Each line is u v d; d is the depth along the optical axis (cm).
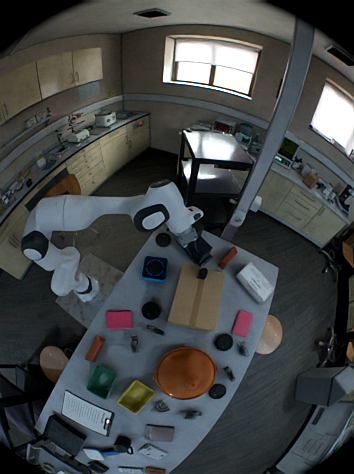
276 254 203.8
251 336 81.3
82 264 108.8
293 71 20.9
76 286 75.4
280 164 177.1
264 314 87.9
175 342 79.3
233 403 111.3
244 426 92.0
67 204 39.5
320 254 209.7
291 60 17.3
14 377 88.6
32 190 131.0
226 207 238.6
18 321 131.6
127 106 238.3
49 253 54.0
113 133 200.4
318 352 131.4
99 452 31.5
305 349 136.8
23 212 130.6
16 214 121.9
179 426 52.3
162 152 303.5
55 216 38.3
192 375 54.6
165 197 49.1
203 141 137.4
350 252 158.1
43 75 63.7
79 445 32.2
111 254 190.3
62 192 123.2
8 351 105.7
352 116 73.0
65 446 27.2
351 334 85.9
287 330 152.1
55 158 155.0
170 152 296.7
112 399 58.7
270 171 174.3
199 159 119.3
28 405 44.2
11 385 48.3
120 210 57.6
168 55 134.9
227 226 102.8
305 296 173.6
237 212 86.9
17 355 107.9
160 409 58.3
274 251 206.0
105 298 98.7
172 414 56.8
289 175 168.3
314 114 121.6
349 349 84.6
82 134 168.7
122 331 80.2
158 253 104.9
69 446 28.6
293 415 87.1
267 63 89.2
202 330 82.3
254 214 236.9
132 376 67.8
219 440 83.5
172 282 96.2
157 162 287.4
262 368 131.0
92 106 179.7
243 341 79.9
